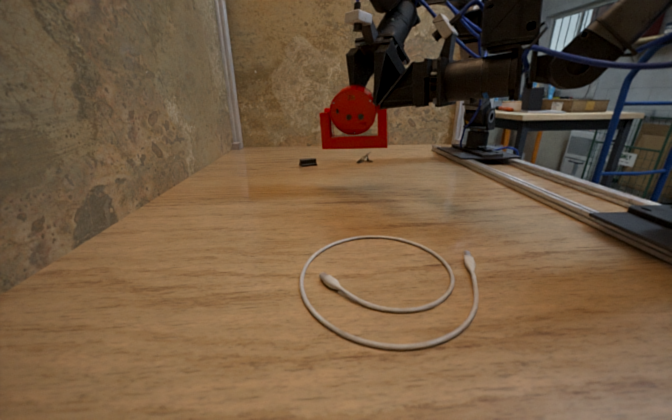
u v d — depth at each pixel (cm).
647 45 31.7
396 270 34.4
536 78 42.8
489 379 21.2
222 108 102.3
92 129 43.3
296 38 105.3
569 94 348.8
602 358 22.8
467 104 85.4
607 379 21.1
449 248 39.3
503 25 38.2
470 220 48.1
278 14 102.2
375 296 30.0
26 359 22.9
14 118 32.3
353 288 31.2
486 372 21.7
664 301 29.1
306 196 60.0
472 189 64.0
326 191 63.0
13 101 32.2
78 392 20.4
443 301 29.2
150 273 34.0
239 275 33.6
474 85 42.4
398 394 20.1
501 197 58.9
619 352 23.3
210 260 36.7
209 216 50.2
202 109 84.6
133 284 32.1
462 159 84.3
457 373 21.6
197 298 29.8
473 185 66.8
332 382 21.0
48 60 36.6
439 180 70.9
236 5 100.3
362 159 93.7
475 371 21.8
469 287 31.3
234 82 108.1
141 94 55.6
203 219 48.9
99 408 19.3
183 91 73.0
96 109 44.2
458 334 25.2
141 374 21.7
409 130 120.4
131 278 33.1
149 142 57.8
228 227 45.9
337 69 110.0
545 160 341.5
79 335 25.2
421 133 121.2
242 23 102.4
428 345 23.7
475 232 43.9
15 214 32.1
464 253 36.7
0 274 30.4
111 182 47.0
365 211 52.0
